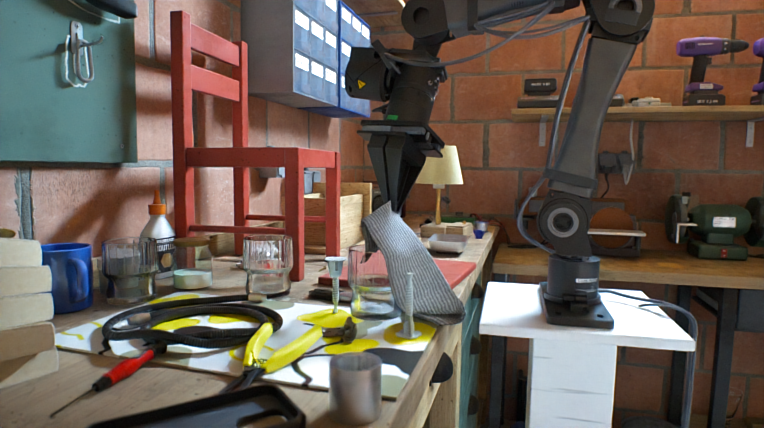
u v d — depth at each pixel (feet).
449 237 4.321
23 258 1.594
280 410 1.337
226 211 4.070
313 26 4.389
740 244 6.124
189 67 3.065
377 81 2.270
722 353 4.891
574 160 2.016
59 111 2.479
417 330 2.053
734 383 6.273
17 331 1.477
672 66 6.179
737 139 6.035
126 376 1.551
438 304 2.124
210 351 1.788
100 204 2.840
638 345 1.746
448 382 3.563
